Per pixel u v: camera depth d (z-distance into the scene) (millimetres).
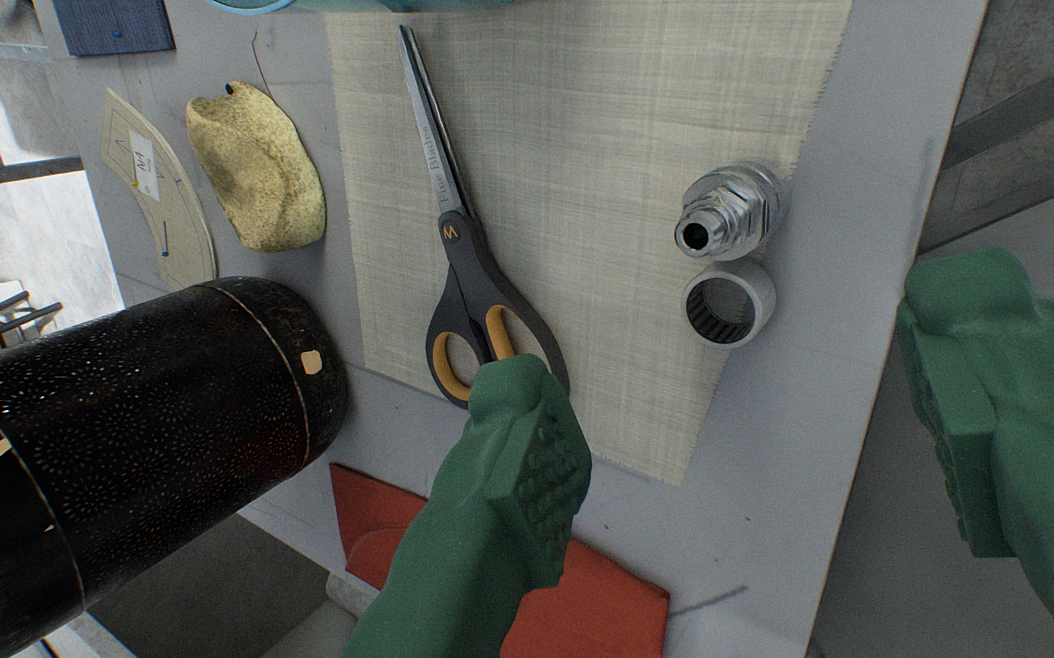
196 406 343
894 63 209
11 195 2531
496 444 121
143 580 1572
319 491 518
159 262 519
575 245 300
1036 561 74
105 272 2324
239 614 1851
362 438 457
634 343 302
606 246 291
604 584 361
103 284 2370
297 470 423
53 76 2014
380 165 350
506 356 331
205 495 351
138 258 546
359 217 374
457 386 368
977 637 355
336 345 434
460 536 103
